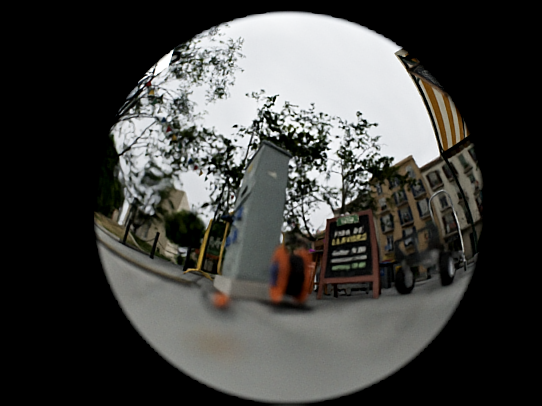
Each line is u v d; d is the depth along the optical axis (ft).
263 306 2.120
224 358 0.378
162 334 0.343
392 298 2.580
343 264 4.396
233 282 2.598
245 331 0.813
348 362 0.394
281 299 2.996
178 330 0.476
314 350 0.580
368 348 0.509
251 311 1.578
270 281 2.411
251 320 1.154
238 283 2.645
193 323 0.673
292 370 0.365
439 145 6.119
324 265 4.742
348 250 4.615
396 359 0.282
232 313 1.281
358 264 4.101
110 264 0.774
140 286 0.867
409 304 1.418
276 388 0.228
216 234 82.957
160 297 0.906
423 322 0.576
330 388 0.215
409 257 2.888
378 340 0.576
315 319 1.410
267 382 0.262
